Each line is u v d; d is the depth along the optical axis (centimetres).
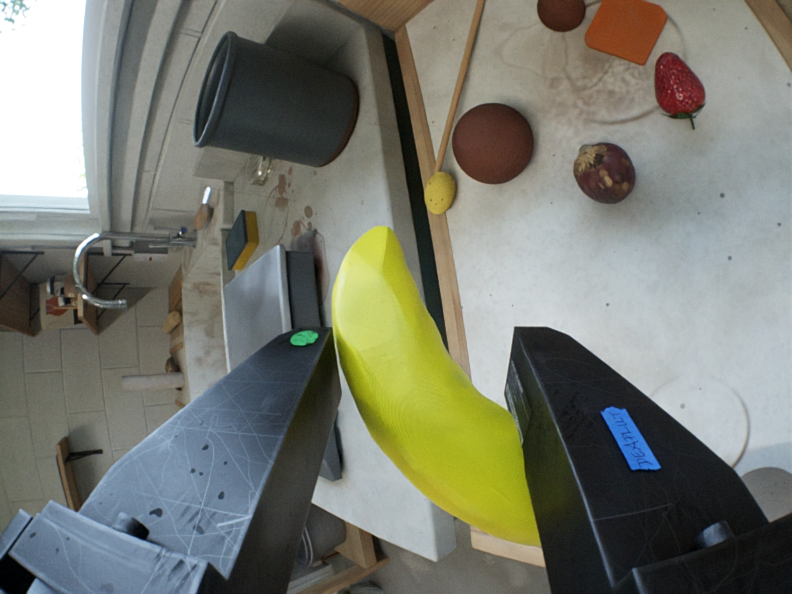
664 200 19.4
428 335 9.3
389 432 8.3
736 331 16.0
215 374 113.8
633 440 5.4
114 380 135.9
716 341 17.0
